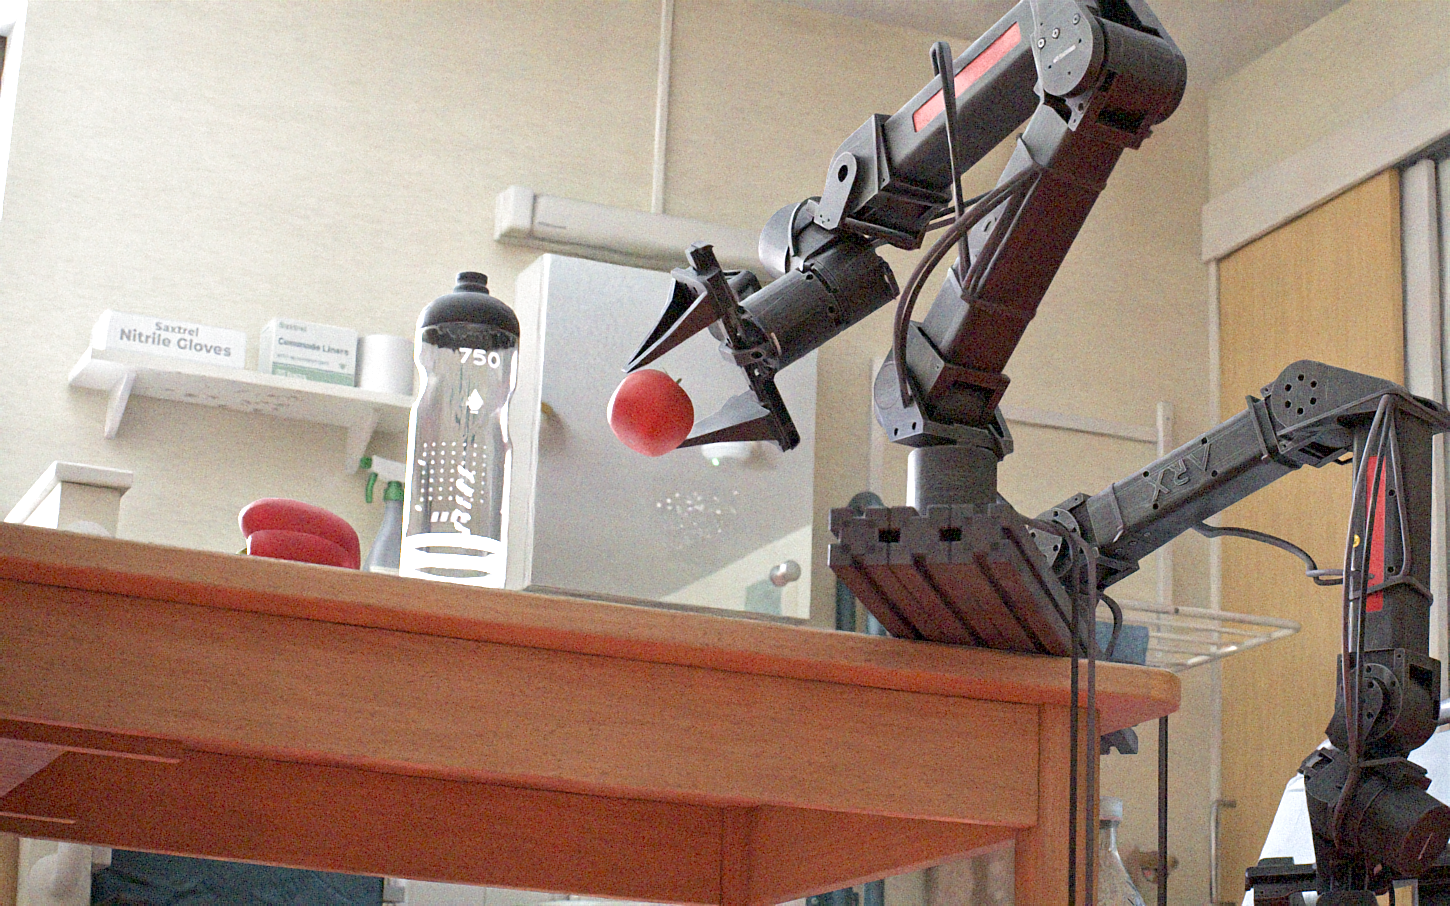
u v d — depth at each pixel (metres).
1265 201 5.395
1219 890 5.204
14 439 4.577
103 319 4.567
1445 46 4.986
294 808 2.710
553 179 5.076
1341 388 2.473
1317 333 5.217
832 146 5.313
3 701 2.026
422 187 4.974
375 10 5.024
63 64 4.773
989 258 2.142
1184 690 5.307
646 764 2.208
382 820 2.741
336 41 4.980
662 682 2.231
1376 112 5.114
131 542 2.037
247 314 4.790
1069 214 2.155
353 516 4.773
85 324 4.674
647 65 5.206
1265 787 5.131
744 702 2.253
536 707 2.185
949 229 2.127
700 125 5.217
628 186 5.129
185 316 4.746
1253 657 5.234
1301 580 5.138
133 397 4.675
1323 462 2.543
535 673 2.192
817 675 2.265
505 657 2.186
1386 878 2.387
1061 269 5.437
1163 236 5.546
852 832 2.663
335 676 2.129
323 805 2.722
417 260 4.936
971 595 2.128
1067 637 2.288
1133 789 5.212
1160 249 5.536
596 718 2.202
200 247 4.787
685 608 4.827
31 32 4.764
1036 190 2.137
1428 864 2.376
